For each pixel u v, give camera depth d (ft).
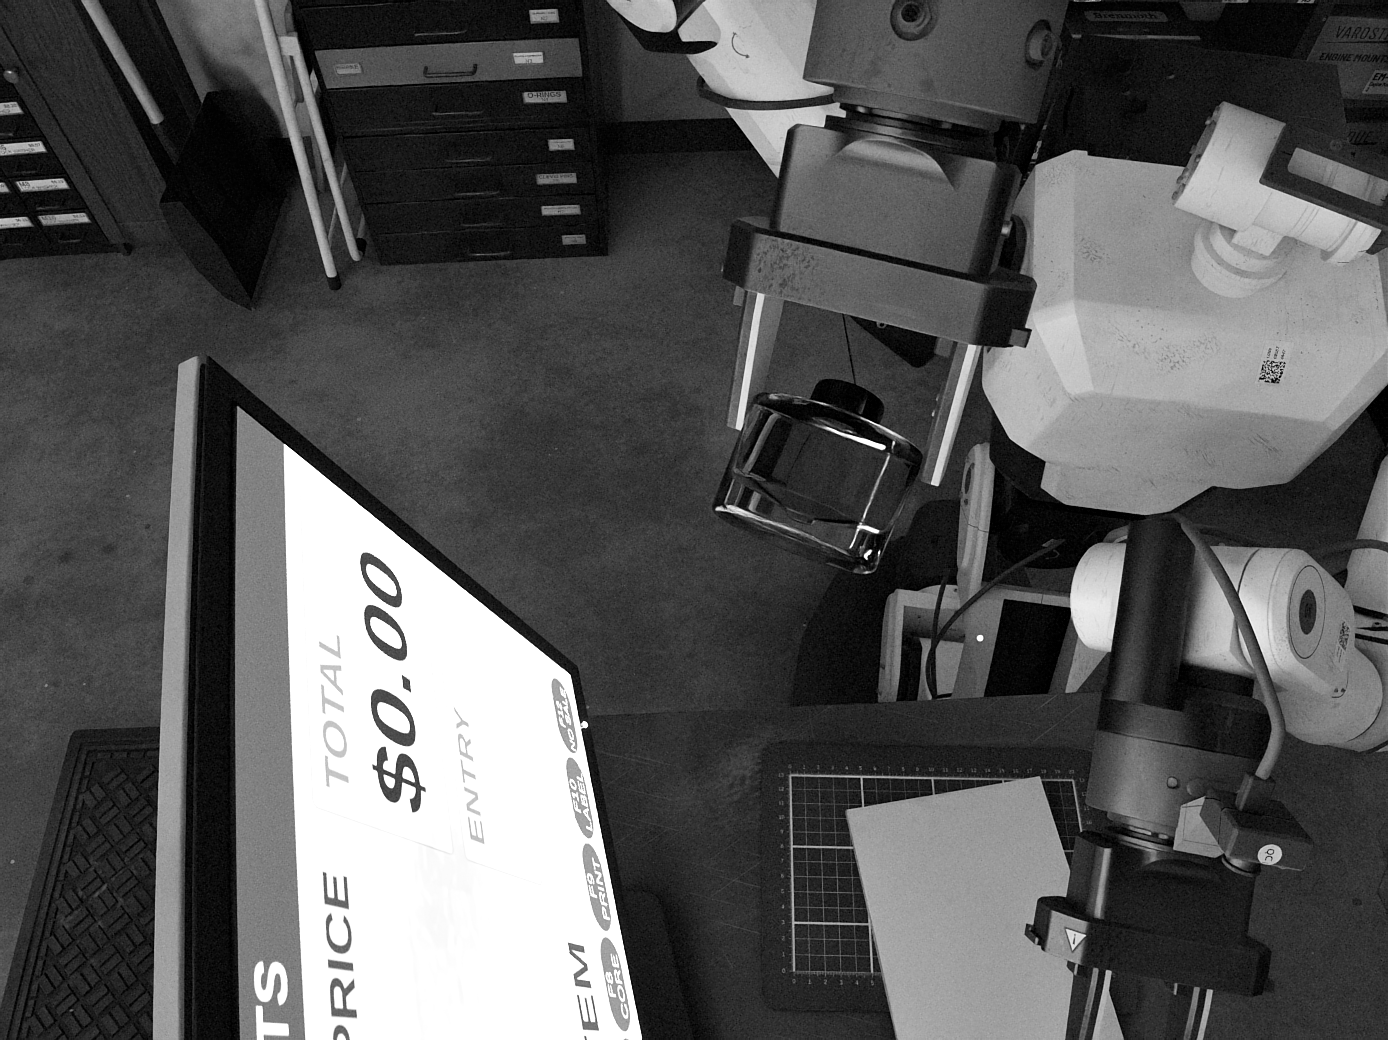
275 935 0.924
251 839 0.944
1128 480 2.645
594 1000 1.563
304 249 8.070
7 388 7.307
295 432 1.329
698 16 1.856
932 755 2.314
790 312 7.639
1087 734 2.347
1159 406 2.223
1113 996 2.028
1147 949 1.632
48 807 5.597
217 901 0.874
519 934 1.405
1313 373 2.131
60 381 7.337
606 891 1.793
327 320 7.636
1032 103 1.116
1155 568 1.643
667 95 8.214
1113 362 2.183
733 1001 2.043
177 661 0.975
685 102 8.278
